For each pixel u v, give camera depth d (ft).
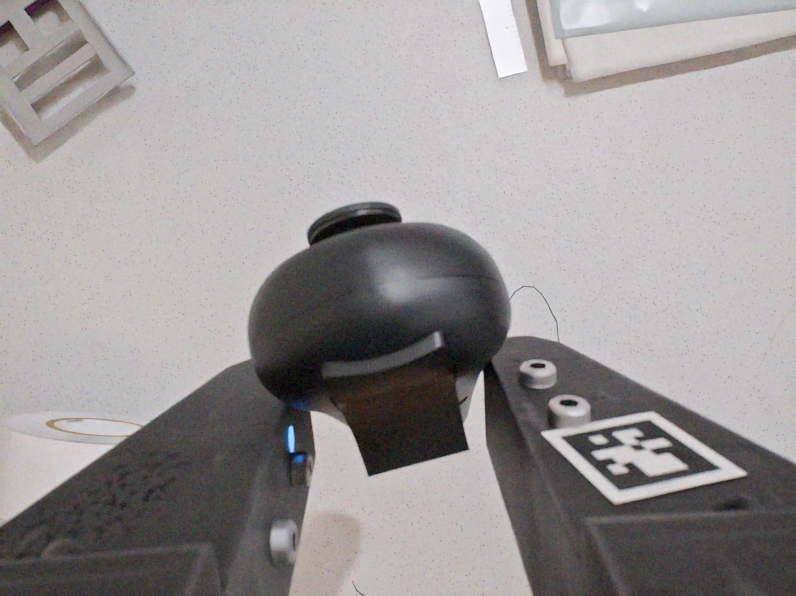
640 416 0.316
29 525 0.272
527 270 1.112
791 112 1.117
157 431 0.347
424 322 0.274
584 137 1.127
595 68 1.100
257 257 1.131
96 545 0.254
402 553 1.083
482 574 1.076
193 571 0.201
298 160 1.142
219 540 0.250
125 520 0.269
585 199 1.118
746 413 1.080
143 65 1.166
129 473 0.306
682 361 1.091
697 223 1.108
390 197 1.131
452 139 1.135
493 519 1.082
